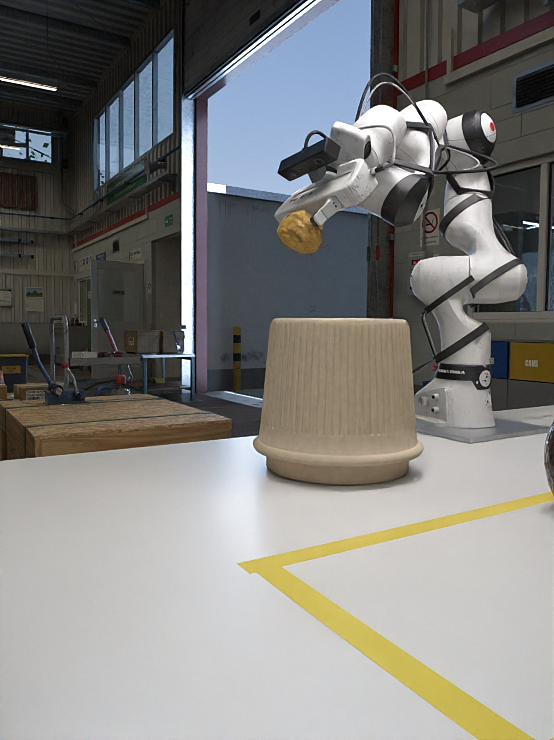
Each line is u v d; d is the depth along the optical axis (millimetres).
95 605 478
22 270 13887
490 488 840
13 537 629
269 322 9085
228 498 784
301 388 854
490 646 419
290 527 672
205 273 8341
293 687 370
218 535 644
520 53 3788
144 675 381
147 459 1009
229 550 601
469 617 462
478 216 1312
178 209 8761
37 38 10360
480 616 463
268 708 349
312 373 847
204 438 1812
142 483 854
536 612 469
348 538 637
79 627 442
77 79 12054
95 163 12732
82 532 648
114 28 10070
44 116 13911
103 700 354
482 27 4094
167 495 795
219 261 8558
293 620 457
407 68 4732
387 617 462
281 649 415
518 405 3473
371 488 838
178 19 8583
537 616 463
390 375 856
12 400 2431
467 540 632
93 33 10065
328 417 837
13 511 717
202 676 381
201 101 8131
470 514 721
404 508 745
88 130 13089
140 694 361
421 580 531
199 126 8140
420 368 1365
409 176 1046
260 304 8978
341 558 582
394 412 859
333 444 835
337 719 339
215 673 385
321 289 9577
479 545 618
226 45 6910
